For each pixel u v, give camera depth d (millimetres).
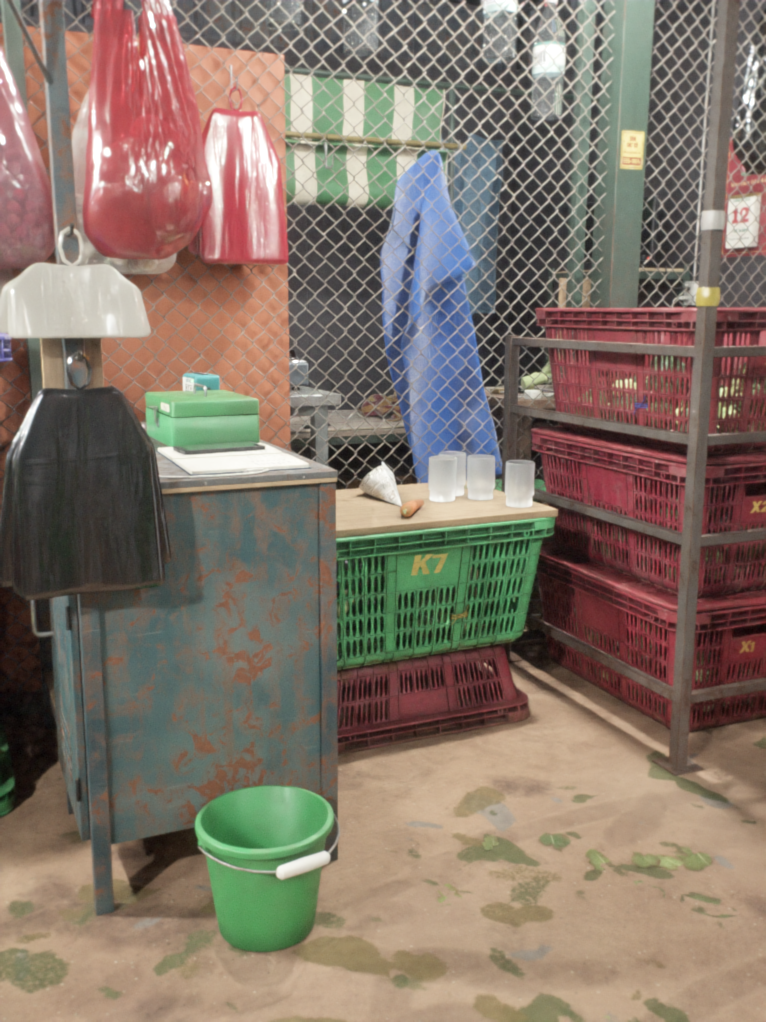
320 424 2829
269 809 1777
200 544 1695
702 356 2102
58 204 1504
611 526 2608
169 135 2229
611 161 2894
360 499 2573
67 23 4750
